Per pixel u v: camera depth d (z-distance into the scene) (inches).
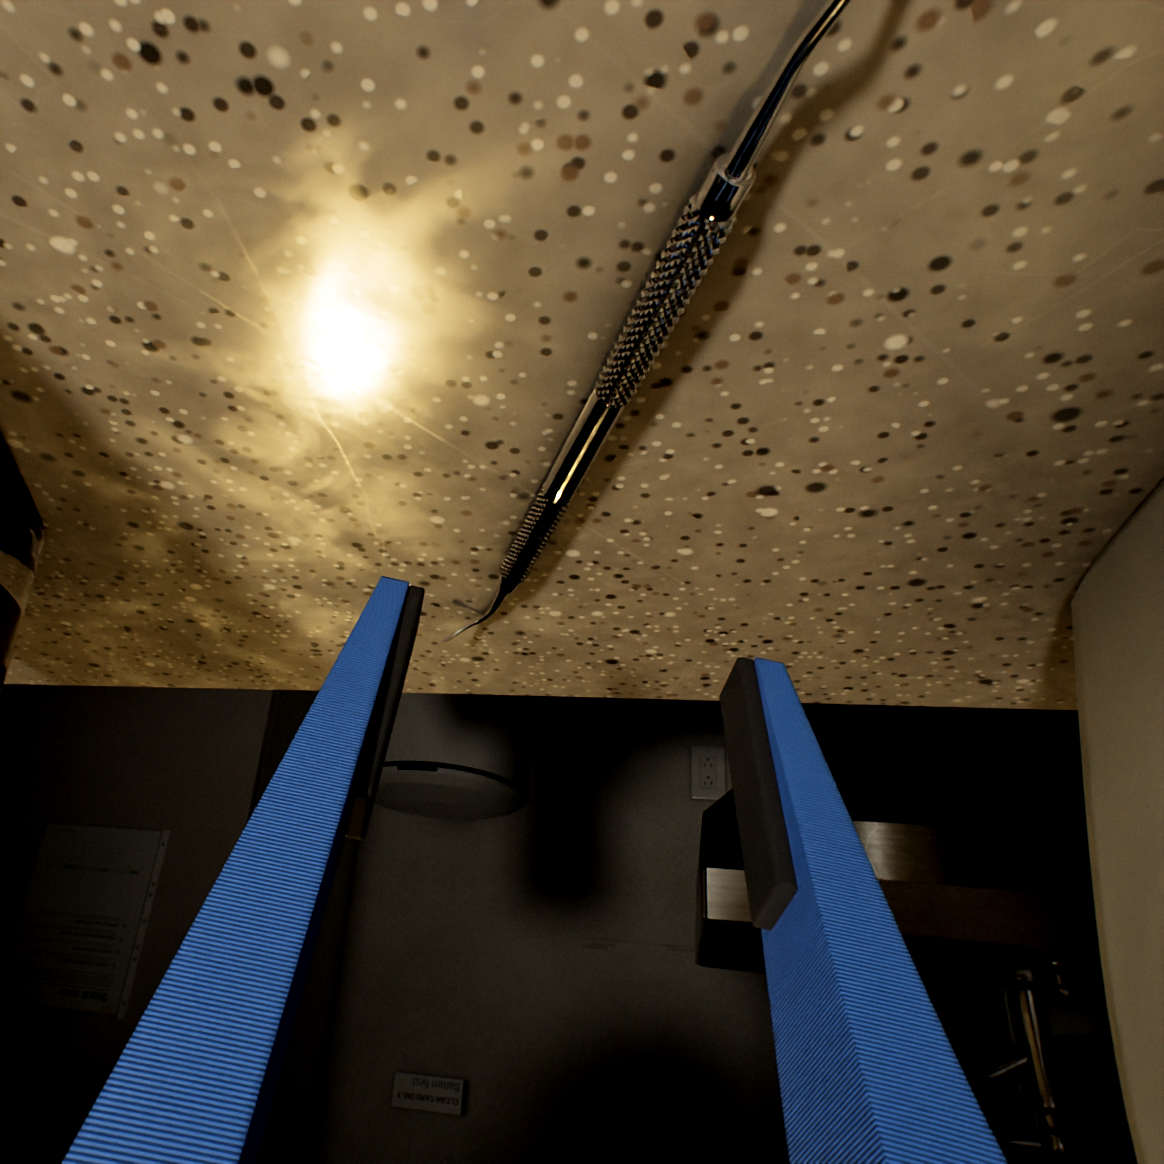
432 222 4.65
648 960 74.70
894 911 33.16
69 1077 57.39
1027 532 6.61
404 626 4.09
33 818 65.20
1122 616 6.02
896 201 4.30
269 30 3.87
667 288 4.57
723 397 5.61
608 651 9.22
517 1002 75.37
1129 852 5.75
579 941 76.31
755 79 3.85
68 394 6.26
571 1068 72.65
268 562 8.20
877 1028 2.84
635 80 3.90
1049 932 32.02
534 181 4.38
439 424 6.12
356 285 5.08
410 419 6.11
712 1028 71.85
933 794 34.91
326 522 7.45
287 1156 68.76
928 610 7.79
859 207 4.34
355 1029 77.03
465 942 78.07
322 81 4.04
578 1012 74.17
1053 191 4.21
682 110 3.99
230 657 10.43
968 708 37.06
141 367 5.92
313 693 72.74
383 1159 72.72
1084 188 4.19
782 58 3.76
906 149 4.07
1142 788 5.63
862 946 3.08
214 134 4.33
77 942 60.76
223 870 2.87
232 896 2.80
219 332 5.54
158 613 9.49
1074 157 4.07
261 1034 2.48
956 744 36.11
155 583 8.84
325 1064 75.97
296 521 7.49
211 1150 2.24
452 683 10.48
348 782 3.25
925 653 8.54
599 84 3.93
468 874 80.33
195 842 62.03
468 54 3.87
